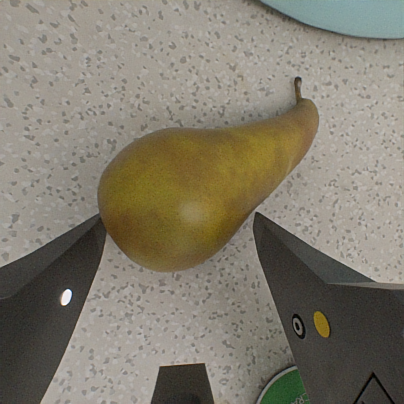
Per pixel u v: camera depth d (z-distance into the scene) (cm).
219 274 15.5
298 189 16.4
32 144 13.9
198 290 15.3
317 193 16.6
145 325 14.8
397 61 17.6
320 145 16.7
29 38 14.1
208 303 15.4
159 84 15.1
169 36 15.2
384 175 17.4
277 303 10.8
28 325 7.4
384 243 17.4
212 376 15.3
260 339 15.9
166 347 14.9
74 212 14.2
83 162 14.3
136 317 14.7
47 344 8.3
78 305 9.9
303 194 16.5
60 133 14.2
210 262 15.4
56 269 8.3
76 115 14.3
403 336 5.5
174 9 15.3
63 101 14.2
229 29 15.8
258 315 15.9
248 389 15.7
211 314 15.4
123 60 14.7
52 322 8.4
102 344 14.4
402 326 5.4
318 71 16.7
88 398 14.2
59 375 14.0
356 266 17.0
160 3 15.1
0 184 13.7
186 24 15.4
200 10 15.5
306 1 14.3
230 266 15.6
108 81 14.6
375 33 15.8
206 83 15.5
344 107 17.0
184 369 5.5
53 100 14.1
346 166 17.0
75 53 14.4
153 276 14.9
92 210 14.4
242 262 15.7
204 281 15.3
